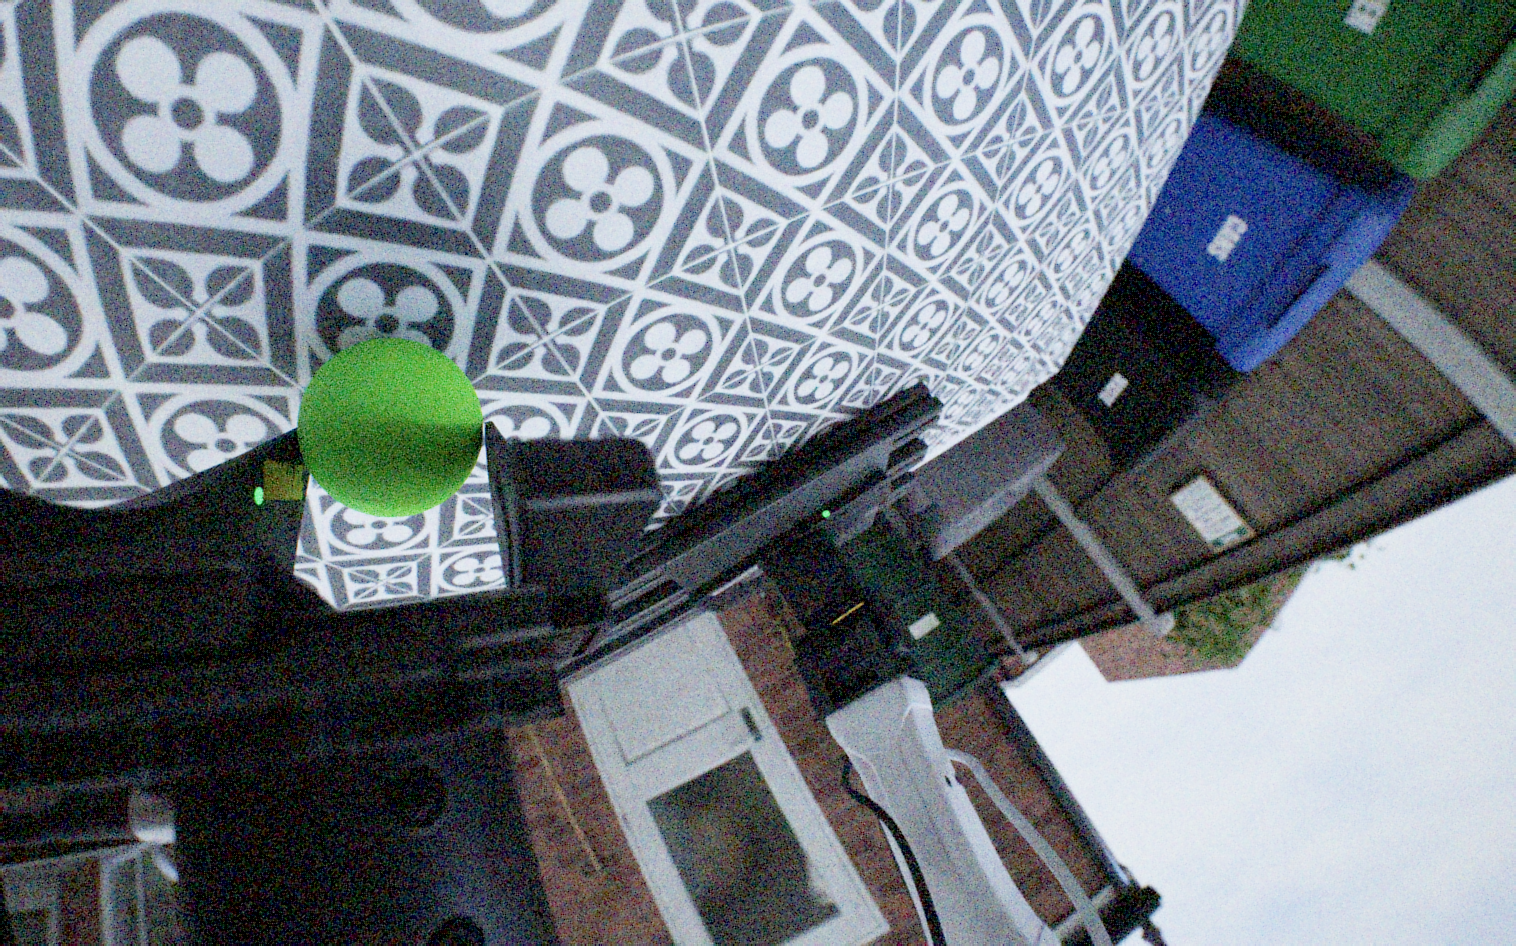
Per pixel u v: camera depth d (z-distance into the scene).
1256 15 0.434
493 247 0.131
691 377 0.228
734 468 0.321
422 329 0.137
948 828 0.209
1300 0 0.361
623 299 0.173
